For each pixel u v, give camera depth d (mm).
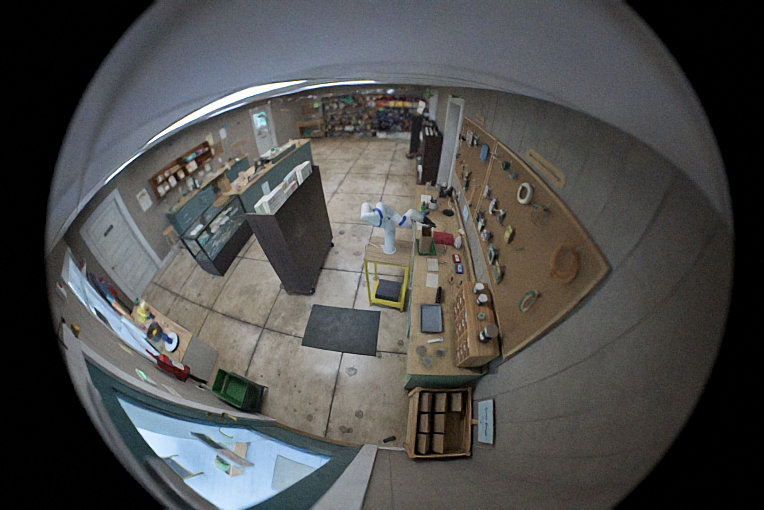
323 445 1107
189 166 3125
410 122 7818
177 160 2813
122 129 89
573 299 553
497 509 201
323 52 243
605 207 436
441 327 1448
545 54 110
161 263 2770
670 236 171
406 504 330
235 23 53
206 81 175
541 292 767
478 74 477
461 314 1342
